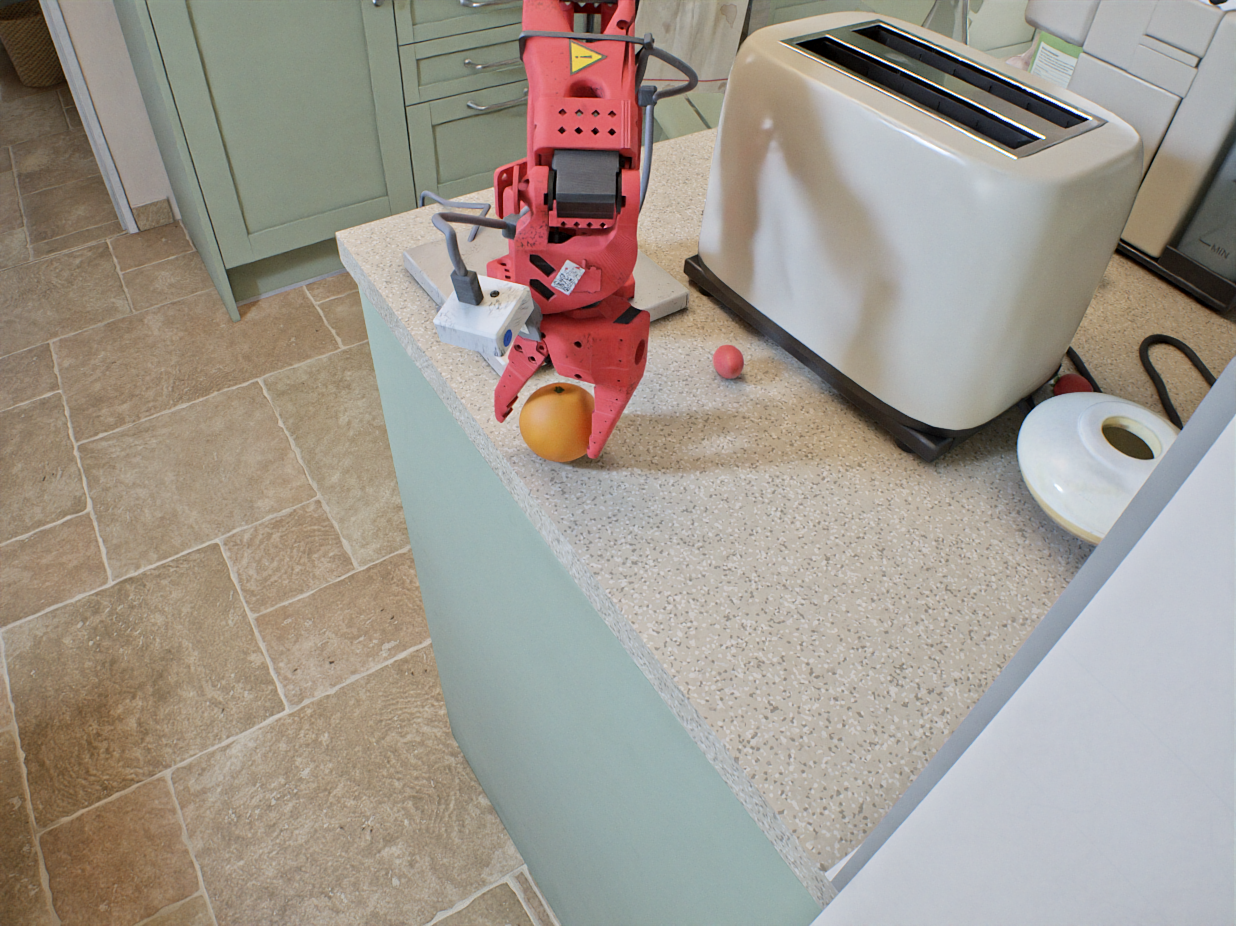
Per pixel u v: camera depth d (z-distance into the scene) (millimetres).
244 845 1189
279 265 2085
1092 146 448
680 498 516
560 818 832
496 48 1983
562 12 469
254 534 1592
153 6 1507
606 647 502
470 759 1259
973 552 495
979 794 202
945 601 469
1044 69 894
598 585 472
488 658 827
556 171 407
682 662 436
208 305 2086
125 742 1287
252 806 1231
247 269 2041
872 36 570
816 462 542
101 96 2044
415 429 720
